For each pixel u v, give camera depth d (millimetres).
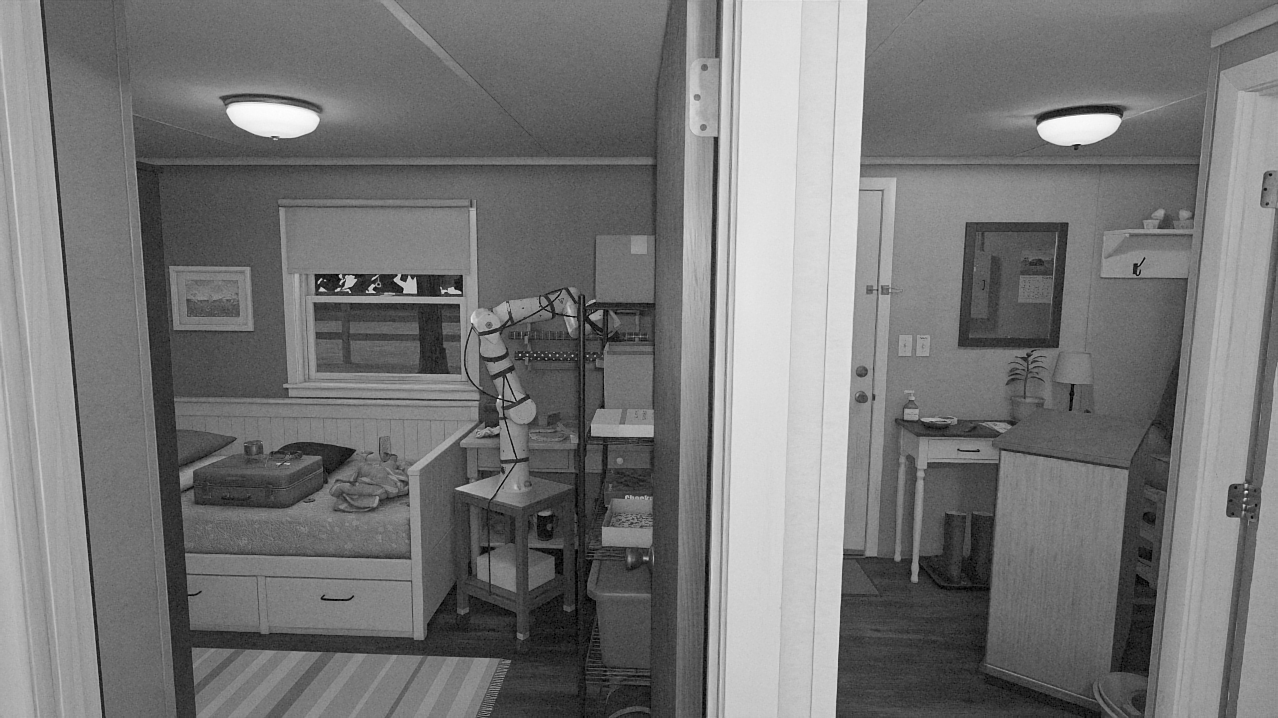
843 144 724
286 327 3982
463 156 3813
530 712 2561
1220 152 1722
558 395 3959
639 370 2267
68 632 882
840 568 776
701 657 913
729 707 793
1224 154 1711
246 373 4040
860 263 3787
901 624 3218
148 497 1493
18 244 808
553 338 3826
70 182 1287
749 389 748
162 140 3393
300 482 3240
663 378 1279
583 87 2350
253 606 3076
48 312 847
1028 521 2603
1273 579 1750
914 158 3699
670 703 1021
